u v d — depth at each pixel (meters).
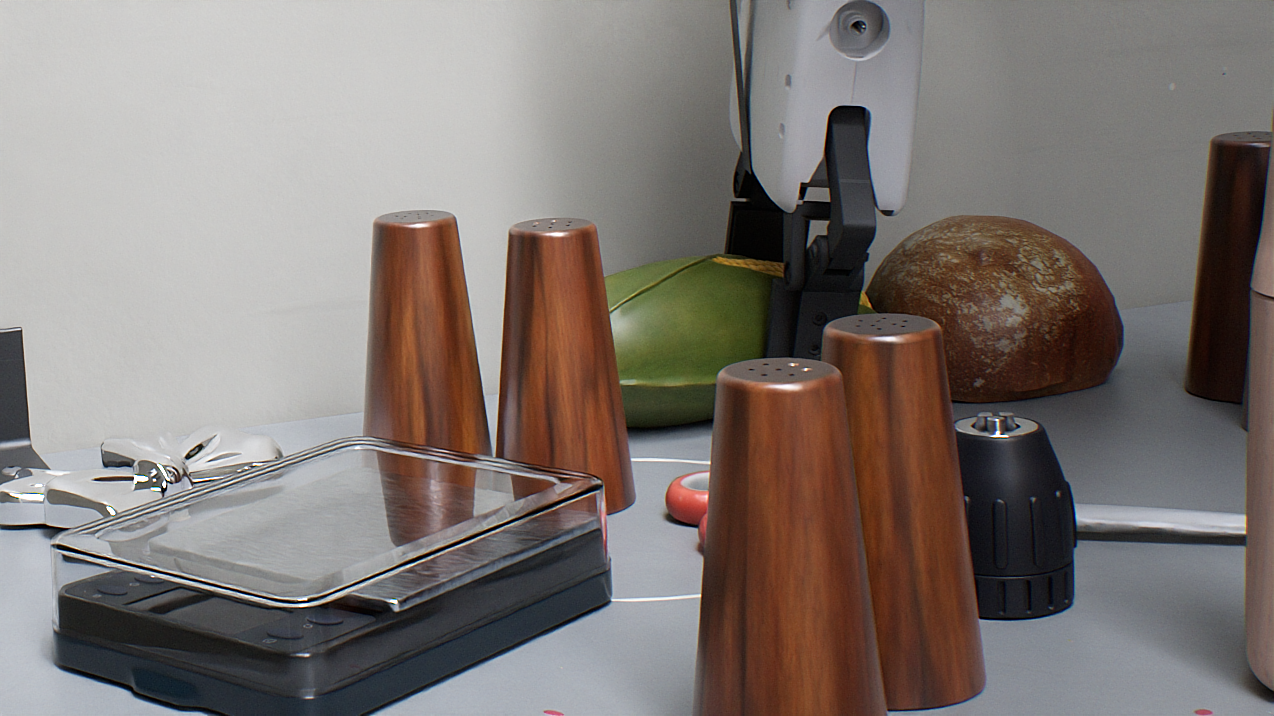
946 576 0.625
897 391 0.622
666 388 0.899
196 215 0.969
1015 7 1.049
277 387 0.986
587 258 0.815
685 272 0.915
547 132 1.002
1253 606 0.614
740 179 0.967
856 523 0.588
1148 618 0.680
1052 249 0.940
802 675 0.581
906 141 0.866
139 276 0.966
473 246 1.000
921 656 0.624
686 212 1.022
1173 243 1.082
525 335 0.819
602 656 0.683
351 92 0.979
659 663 0.674
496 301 1.005
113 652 0.685
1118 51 1.064
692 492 0.797
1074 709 0.618
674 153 1.017
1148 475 0.817
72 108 0.952
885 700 0.597
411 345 0.853
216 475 0.865
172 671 0.667
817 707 0.581
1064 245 0.949
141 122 0.959
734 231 0.969
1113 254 1.075
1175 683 0.630
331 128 0.979
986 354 0.919
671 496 0.802
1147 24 1.066
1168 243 1.081
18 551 0.827
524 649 0.693
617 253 1.016
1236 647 0.652
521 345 0.820
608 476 0.818
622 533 0.797
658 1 1.007
